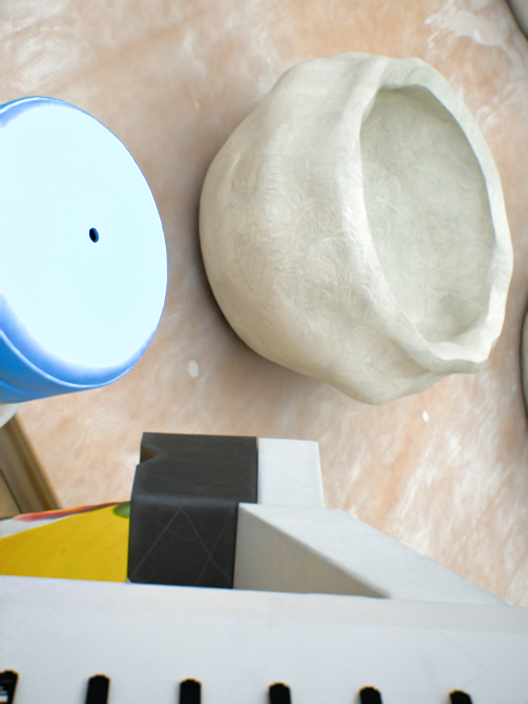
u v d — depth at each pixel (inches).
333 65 14.36
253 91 16.50
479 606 3.31
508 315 20.64
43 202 7.59
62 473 13.11
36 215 7.53
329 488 16.42
